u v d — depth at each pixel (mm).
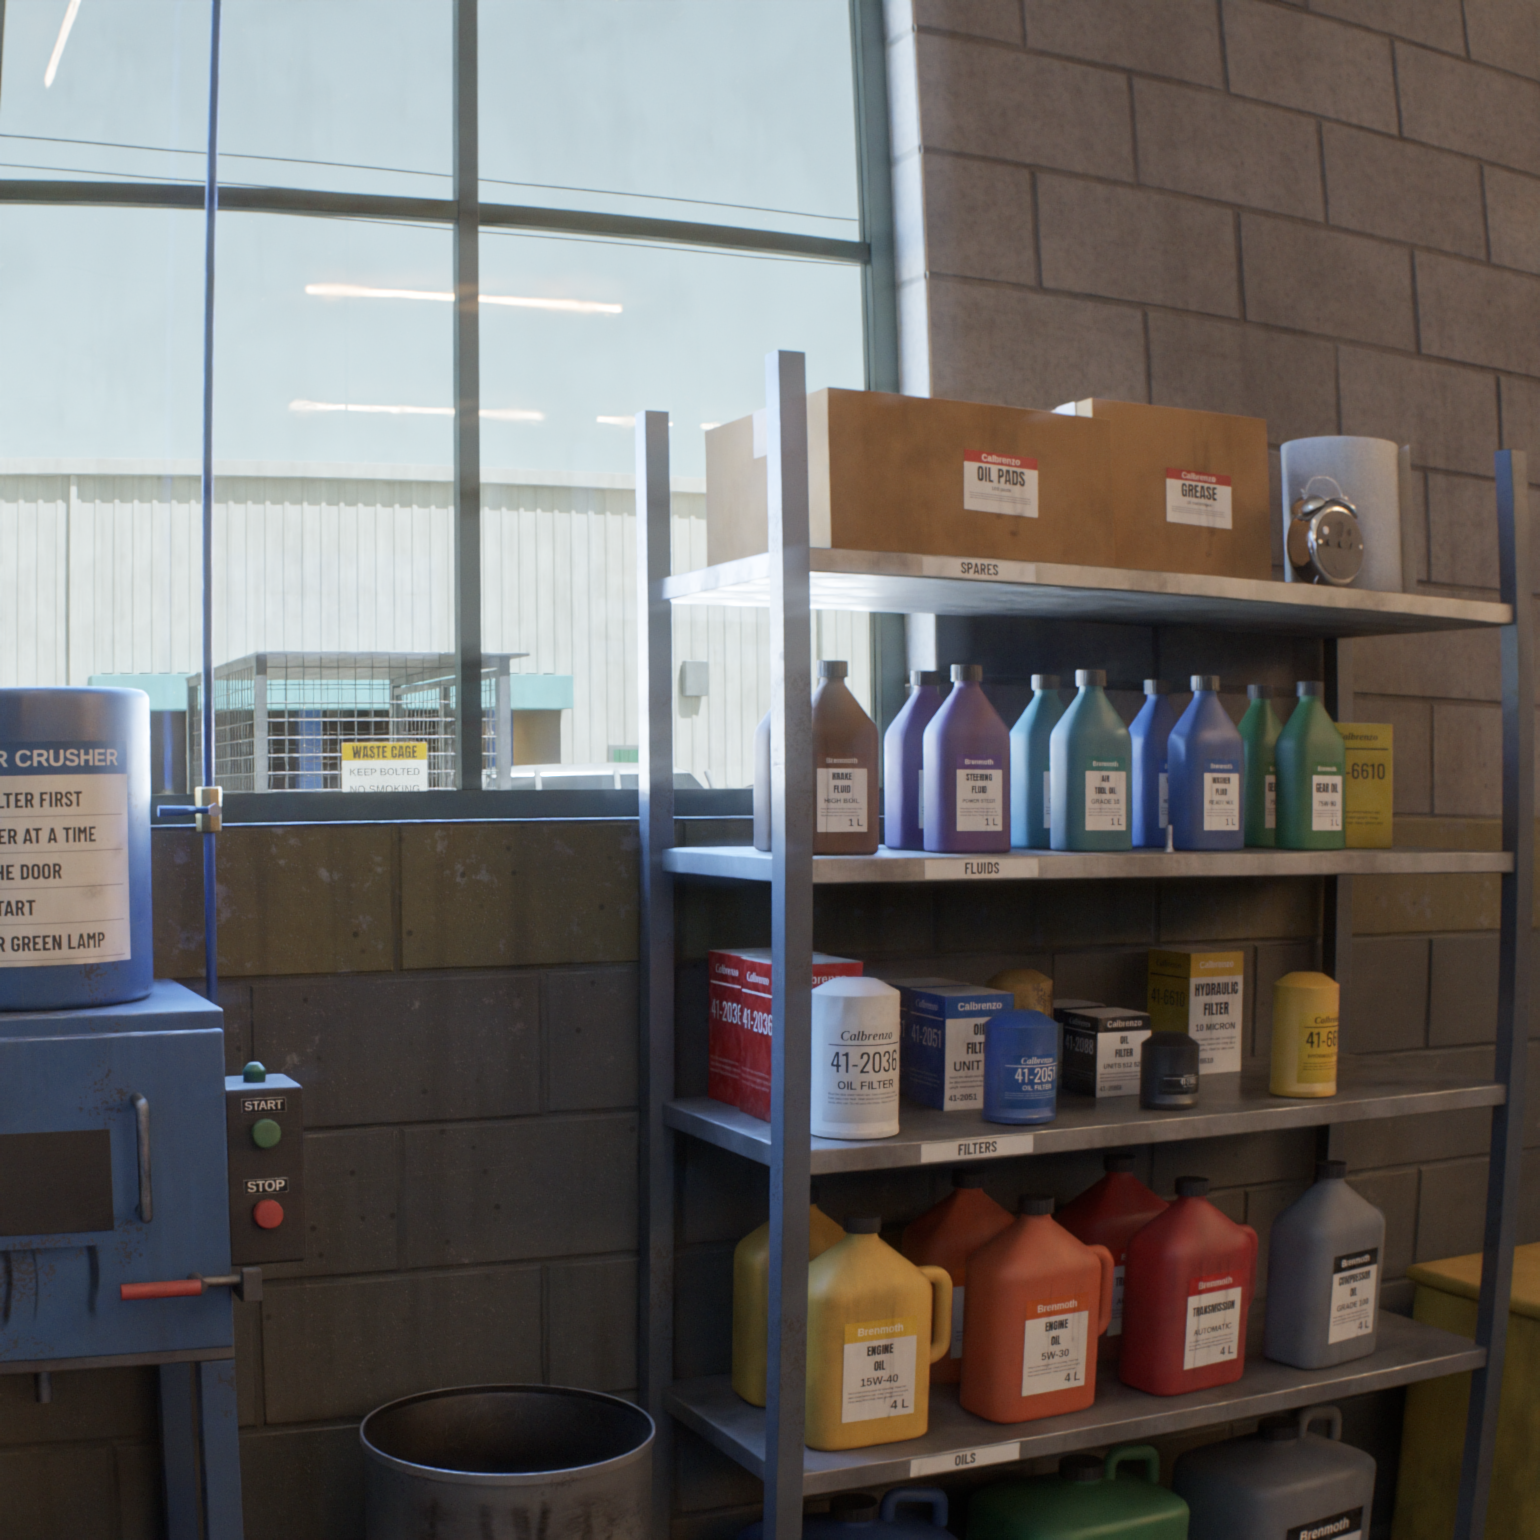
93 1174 2086
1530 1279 2986
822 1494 2894
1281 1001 2628
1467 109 3109
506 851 2651
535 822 2664
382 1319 2649
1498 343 3157
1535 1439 2841
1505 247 3153
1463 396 3136
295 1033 2581
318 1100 2598
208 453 2411
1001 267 2820
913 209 2797
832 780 2370
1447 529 3139
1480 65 3121
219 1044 2120
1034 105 2821
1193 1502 2827
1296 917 3084
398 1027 2624
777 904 2295
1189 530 2598
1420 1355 2712
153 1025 2117
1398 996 3172
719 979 2679
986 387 2826
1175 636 2965
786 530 2240
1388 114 3049
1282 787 2626
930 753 2446
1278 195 2979
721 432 2556
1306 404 3022
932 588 2428
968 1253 2687
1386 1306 3225
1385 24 3038
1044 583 2363
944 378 2803
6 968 2104
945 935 2874
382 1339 2651
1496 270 3150
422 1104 2643
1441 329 3110
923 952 2867
